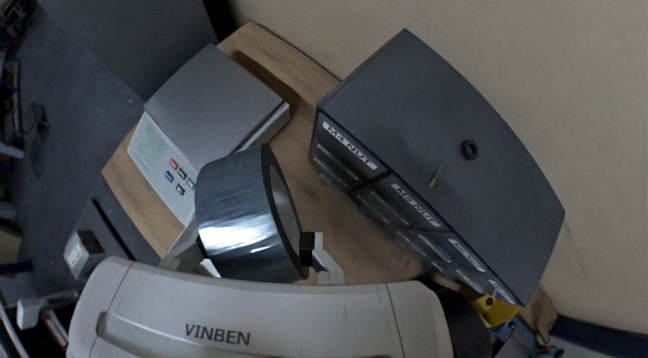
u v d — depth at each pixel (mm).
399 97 266
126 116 1360
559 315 558
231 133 406
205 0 679
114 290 83
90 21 233
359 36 422
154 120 395
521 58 217
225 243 127
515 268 247
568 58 154
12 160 1080
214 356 71
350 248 497
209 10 738
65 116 1283
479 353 257
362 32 407
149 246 1245
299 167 514
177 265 115
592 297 325
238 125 409
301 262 143
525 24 175
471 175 260
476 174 261
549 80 201
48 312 624
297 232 212
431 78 277
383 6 319
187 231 420
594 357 303
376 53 274
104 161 1288
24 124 1173
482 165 264
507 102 292
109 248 1127
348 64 529
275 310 91
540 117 255
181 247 128
